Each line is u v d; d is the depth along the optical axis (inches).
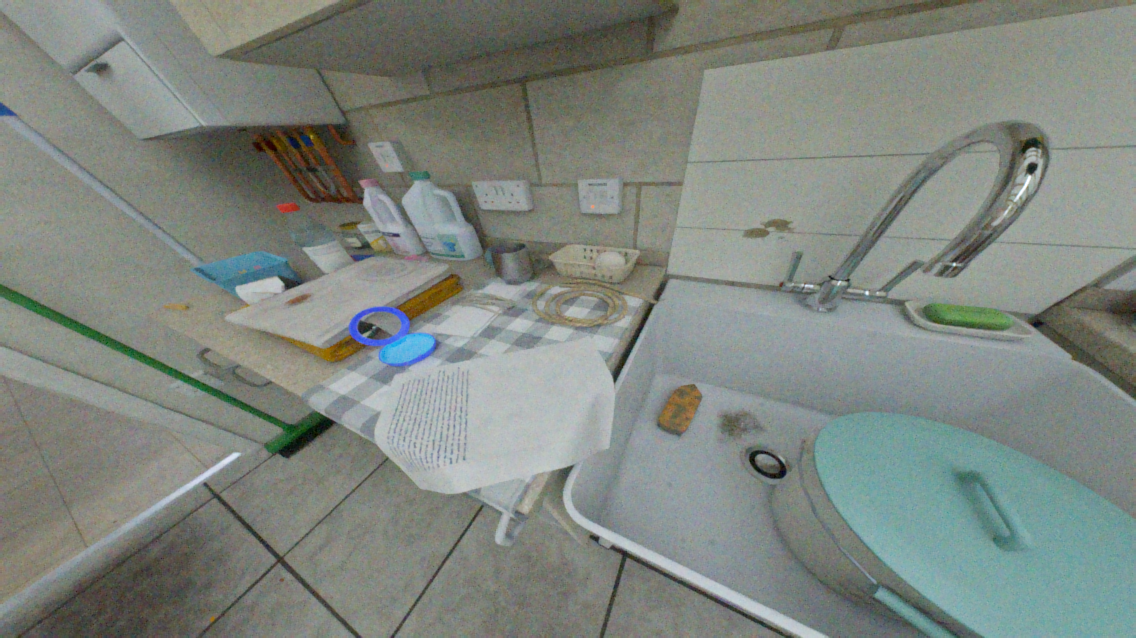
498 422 13.21
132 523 38.47
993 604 9.30
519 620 28.14
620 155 21.42
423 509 37.38
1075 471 13.94
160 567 34.15
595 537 33.43
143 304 33.59
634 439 24.23
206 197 35.54
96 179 25.33
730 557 17.26
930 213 16.76
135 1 18.04
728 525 18.63
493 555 32.70
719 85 16.41
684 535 18.35
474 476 11.09
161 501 40.71
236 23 13.86
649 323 21.16
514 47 18.97
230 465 44.93
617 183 21.81
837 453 13.78
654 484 21.09
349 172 35.13
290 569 33.08
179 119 22.29
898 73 13.67
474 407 14.06
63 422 55.52
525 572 31.21
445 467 11.52
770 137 17.15
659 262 26.14
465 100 23.07
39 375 28.92
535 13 13.94
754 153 18.00
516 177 26.31
